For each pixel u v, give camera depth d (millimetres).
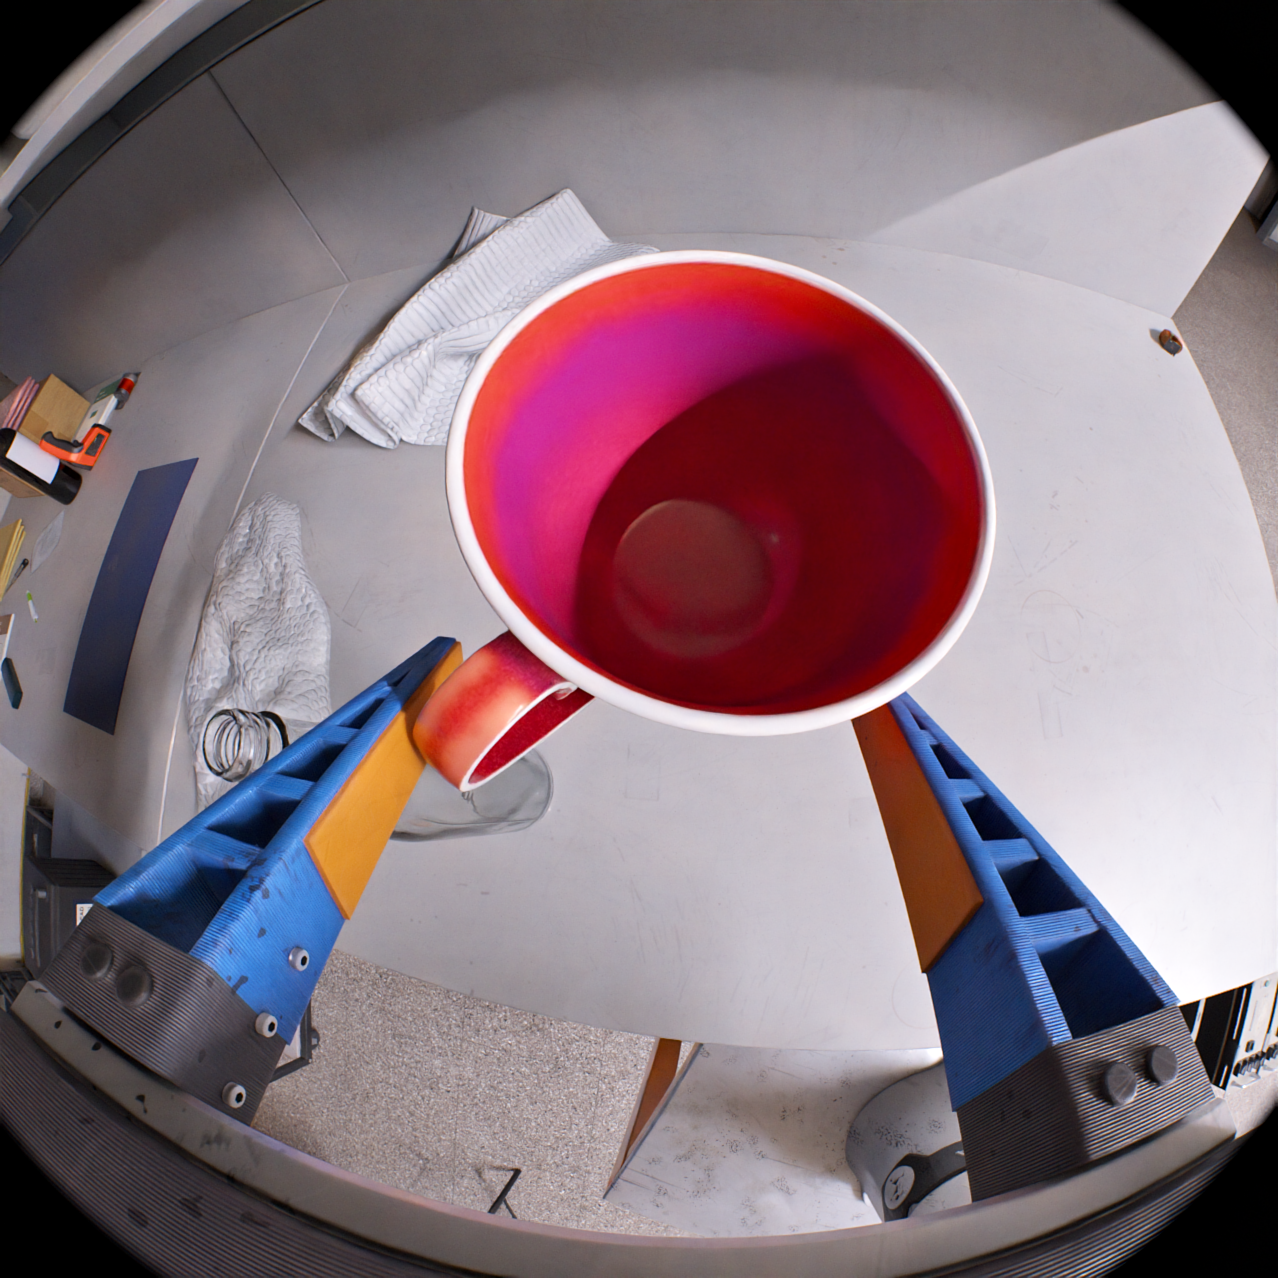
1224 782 319
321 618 518
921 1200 207
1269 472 1261
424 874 426
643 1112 485
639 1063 1162
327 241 627
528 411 95
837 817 391
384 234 626
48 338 687
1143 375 454
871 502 109
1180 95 185
